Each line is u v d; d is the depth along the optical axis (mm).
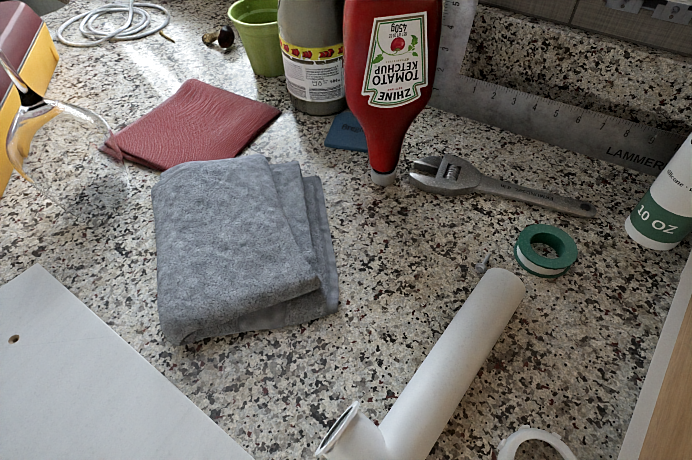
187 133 552
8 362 361
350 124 554
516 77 565
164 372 358
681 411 268
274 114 574
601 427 323
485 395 339
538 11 512
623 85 494
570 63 514
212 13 782
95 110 598
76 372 354
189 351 369
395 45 352
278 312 377
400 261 423
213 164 471
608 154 501
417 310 388
